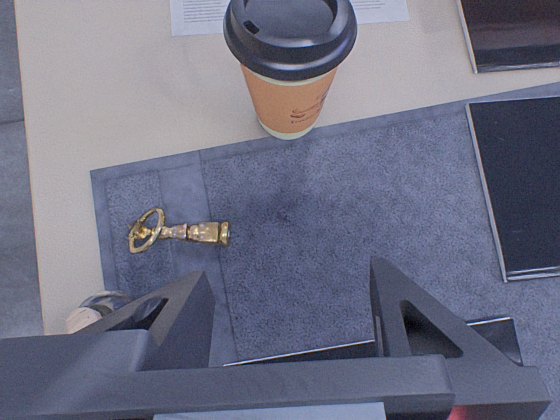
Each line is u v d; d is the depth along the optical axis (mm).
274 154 351
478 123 359
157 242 330
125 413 77
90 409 76
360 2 394
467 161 357
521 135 358
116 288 320
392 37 387
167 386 78
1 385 82
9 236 1066
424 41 387
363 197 345
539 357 321
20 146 1123
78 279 324
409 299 117
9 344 88
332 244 335
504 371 99
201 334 124
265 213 339
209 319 134
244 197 341
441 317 111
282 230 336
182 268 326
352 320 322
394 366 76
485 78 380
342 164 351
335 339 318
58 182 342
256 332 317
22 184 1099
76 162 346
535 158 353
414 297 117
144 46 374
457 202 348
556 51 384
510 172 349
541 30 388
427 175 352
